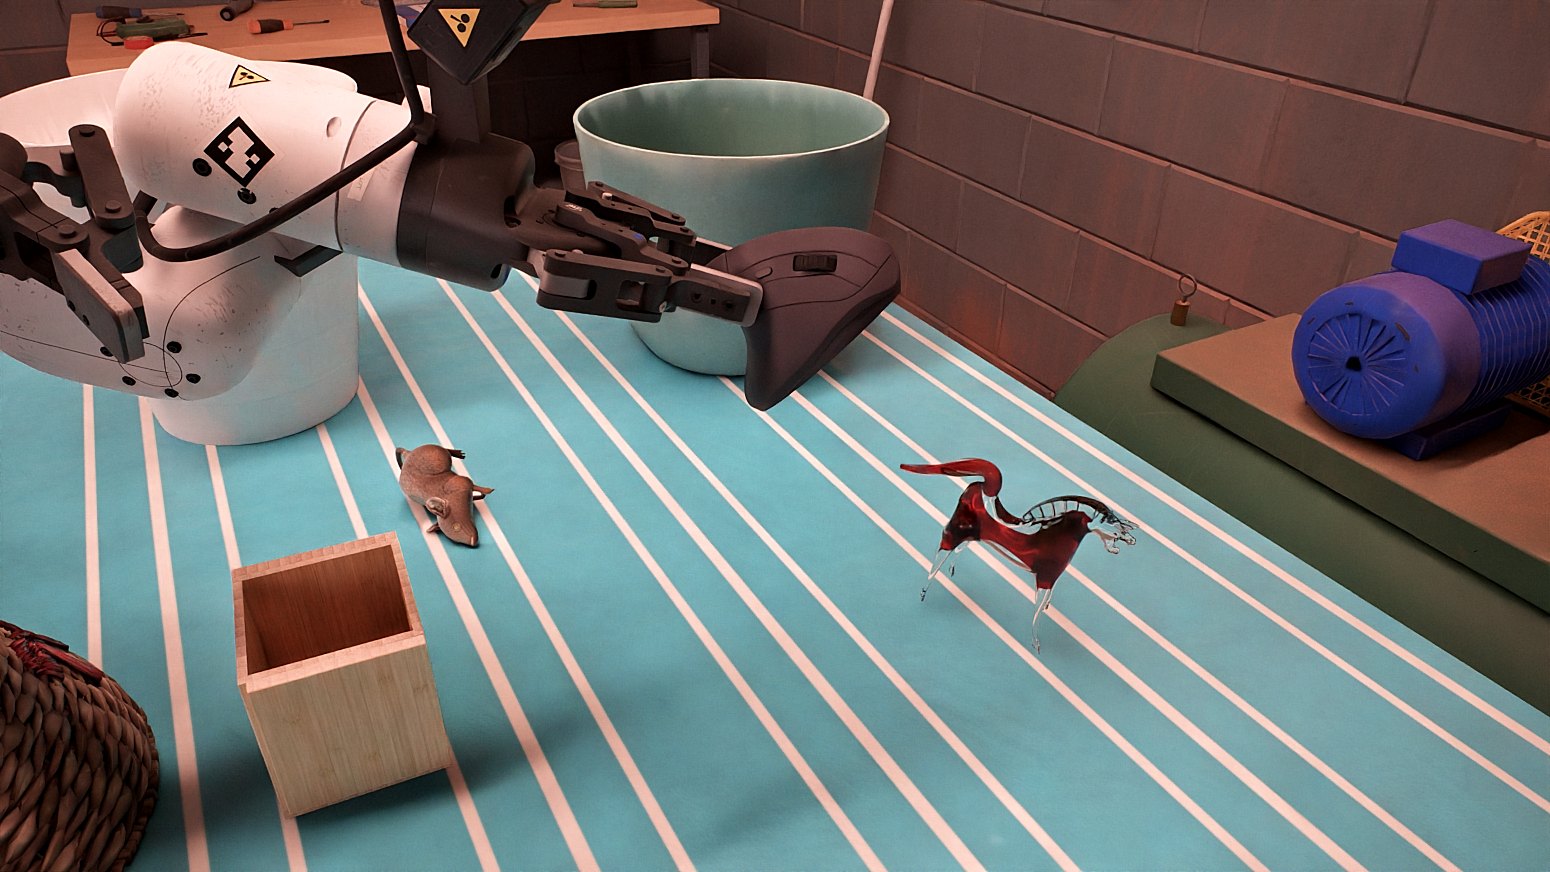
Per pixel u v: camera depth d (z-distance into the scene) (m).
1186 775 0.624
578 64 3.403
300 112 0.466
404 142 0.464
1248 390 1.400
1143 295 2.120
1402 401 1.187
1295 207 1.779
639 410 0.984
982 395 1.018
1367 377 1.220
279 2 2.884
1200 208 1.946
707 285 0.497
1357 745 0.646
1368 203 1.660
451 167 0.474
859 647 0.715
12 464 0.892
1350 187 1.680
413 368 1.050
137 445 0.921
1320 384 1.278
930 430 0.960
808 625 0.733
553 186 3.559
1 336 0.485
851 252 0.498
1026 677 0.692
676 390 1.018
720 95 1.121
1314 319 1.260
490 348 1.089
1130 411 1.538
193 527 0.820
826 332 0.499
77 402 0.983
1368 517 1.273
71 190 0.380
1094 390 1.592
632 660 0.701
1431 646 0.723
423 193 0.472
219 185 0.469
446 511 0.802
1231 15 1.792
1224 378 1.428
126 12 2.640
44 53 2.716
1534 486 1.212
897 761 0.631
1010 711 0.666
